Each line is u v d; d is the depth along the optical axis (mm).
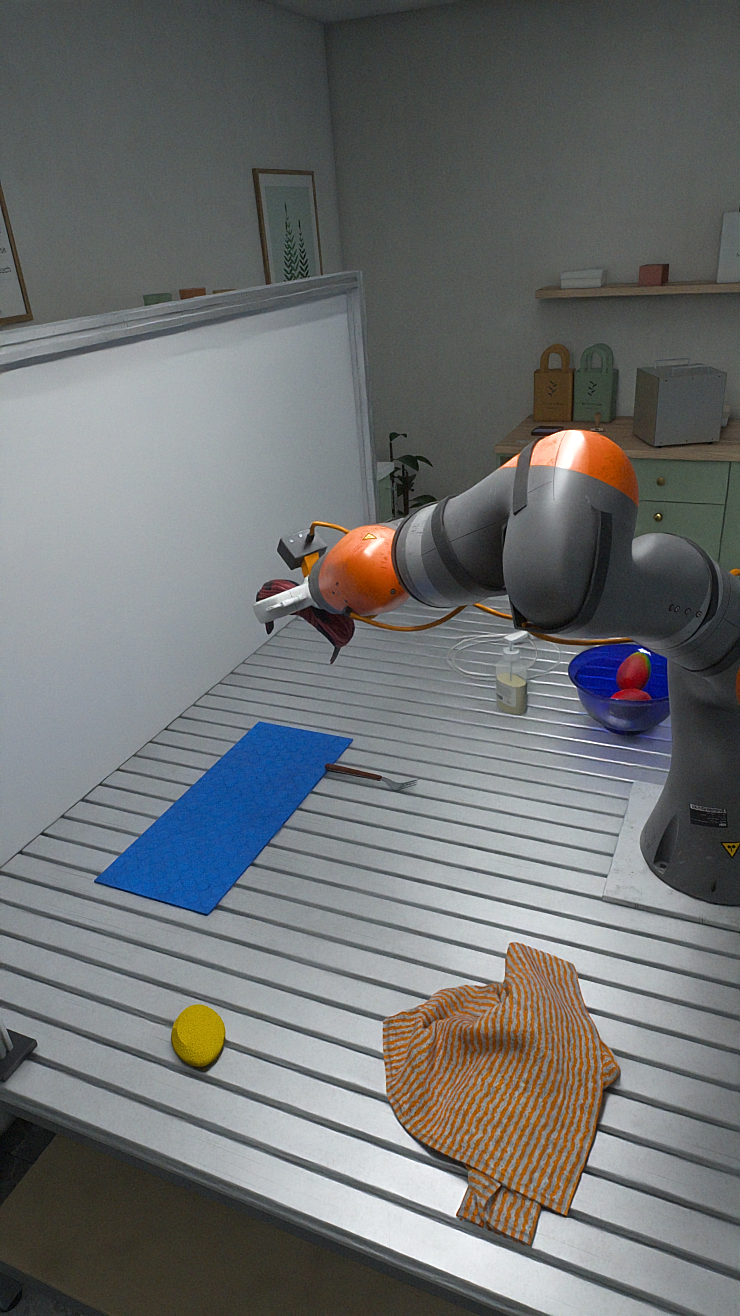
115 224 2555
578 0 3167
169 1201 1464
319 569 1281
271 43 3193
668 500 3283
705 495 3224
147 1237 1414
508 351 3835
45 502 1441
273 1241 1396
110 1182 1500
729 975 1158
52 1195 1486
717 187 3266
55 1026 1166
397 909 1307
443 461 4190
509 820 1481
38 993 1203
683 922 1248
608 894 1291
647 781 1557
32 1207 1469
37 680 1476
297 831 1490
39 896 1382
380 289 3925
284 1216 924
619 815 1479
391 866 1394
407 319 3941
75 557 1522
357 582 1182
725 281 3265
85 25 2355
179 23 2709
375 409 4200
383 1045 1086
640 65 3185
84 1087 1065
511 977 1089
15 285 2226
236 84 3023
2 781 1432
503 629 2160
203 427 1821
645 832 1370
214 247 3020
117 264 2583
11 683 1423
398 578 1116
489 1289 838
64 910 1350
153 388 1657
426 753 1682
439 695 1883
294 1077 1060
